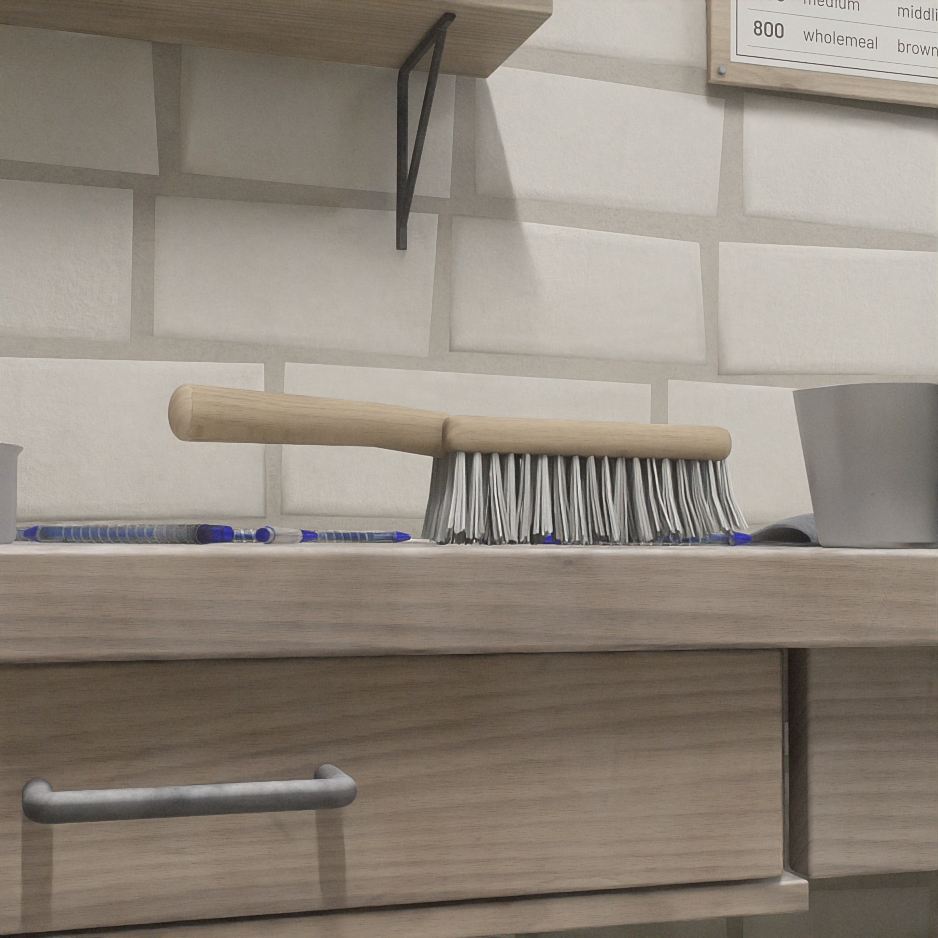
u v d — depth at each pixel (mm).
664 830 669
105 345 1202
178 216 1222
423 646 601
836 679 705
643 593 633
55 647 557
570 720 657
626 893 668
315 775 618
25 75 1189
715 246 1379
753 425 1379
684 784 673
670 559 638
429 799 636
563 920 657
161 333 1214
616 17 1354
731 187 1387
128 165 1212
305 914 626
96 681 594
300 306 1251
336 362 1261
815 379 1407
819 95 1421
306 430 655
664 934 1331
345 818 624
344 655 593
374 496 1263
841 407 878
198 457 1218
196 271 1225
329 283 1260
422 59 1245
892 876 1410
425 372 1284
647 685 670
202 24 1165
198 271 1226
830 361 1408
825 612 660
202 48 1233
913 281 1442
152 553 569
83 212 1198
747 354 1379
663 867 668
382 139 1280
